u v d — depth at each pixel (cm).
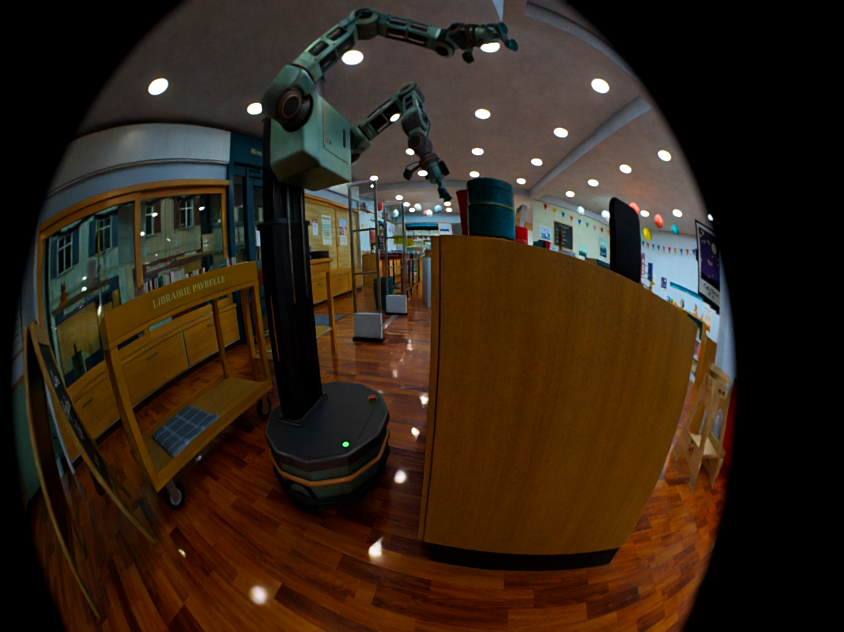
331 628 55.9
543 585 54.8
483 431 51.7
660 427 28.3
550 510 51.0
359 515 92.5
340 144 65.8
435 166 59.4
